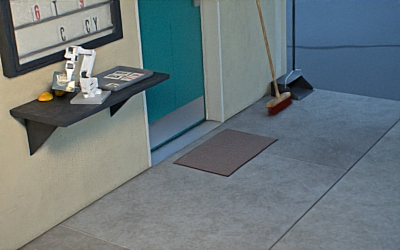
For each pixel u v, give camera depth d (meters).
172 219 3.806
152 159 4.596
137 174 4.387
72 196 3.893
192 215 3.837
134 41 4.137
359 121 5.062
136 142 4.322
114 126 4.109
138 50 4.184
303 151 4.596
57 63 3.618
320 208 3.833
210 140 4.850
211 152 4.654
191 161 4.526
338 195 3.969
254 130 5.005
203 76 5.129
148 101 4.591
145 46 4.464
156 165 4.509
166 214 3.864
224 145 4.758
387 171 4.236
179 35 4.771
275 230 3.631
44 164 3.660
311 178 4.200
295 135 4.871
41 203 3.690
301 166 4.373
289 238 3.547
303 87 5.851
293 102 5.539
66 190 3.841
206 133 5.000
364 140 4.718
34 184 3.621
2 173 3.420
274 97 5.682
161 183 4.248
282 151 4.615
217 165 4.447
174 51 4.751
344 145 4.655
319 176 4.221
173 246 3.534
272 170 4.340
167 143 4.849
